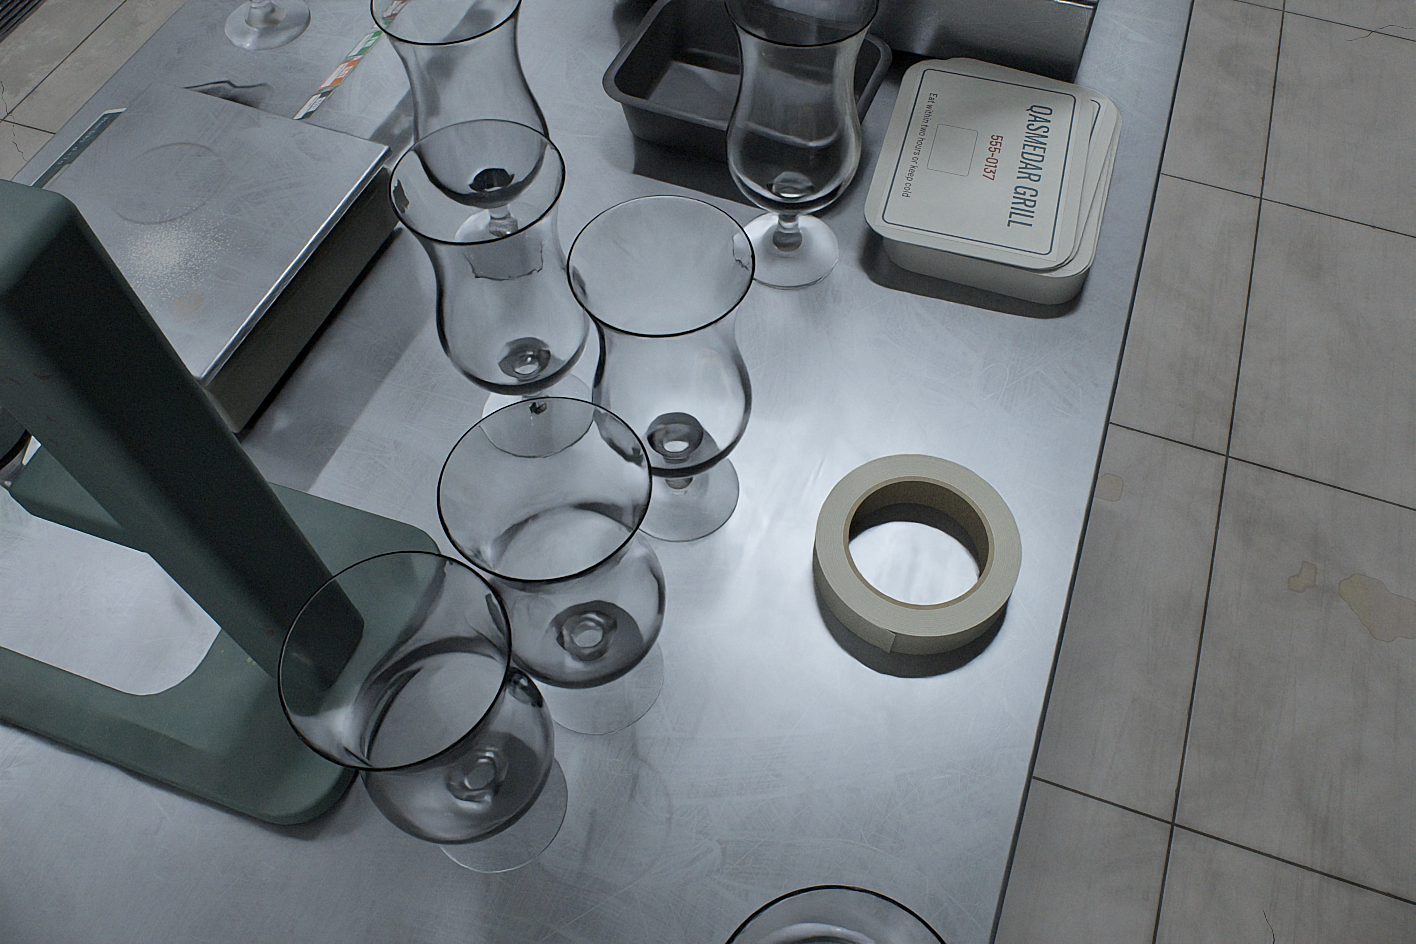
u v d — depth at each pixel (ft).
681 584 1.985
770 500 2.076
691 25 2.718
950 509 2.034
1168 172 6.591
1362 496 5.372
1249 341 5.896
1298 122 6.825
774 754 1.817
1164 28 2.814
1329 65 7.121
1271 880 4.416
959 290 2.345
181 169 2.257
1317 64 7.127
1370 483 5.412
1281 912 4.349
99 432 1.121
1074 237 2.284
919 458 2.023
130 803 1.783
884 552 2.014
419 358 2.267
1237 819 4.551
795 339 2.280
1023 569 1.991
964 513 2.005
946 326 2.293
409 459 2.136
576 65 2.758
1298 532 5.271
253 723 1.781
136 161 2.274
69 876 1.721
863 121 2.632
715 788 1.789
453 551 2.027
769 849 1.736
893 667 1.895
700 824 1.758
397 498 2.089
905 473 2.007
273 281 2.087
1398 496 5.369
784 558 2.010
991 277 2.307
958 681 1.880
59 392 1.056
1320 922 4.324
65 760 1.823
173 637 1.941
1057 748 4.728
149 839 1.752
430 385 2.230
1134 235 2.425
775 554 2.015
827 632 1.932
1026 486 2.084
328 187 2.220
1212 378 5.768
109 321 1.085
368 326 2.315
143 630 1.949
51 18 7.593
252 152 2.280
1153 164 2.544
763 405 2.192
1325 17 7.394
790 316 2.313
